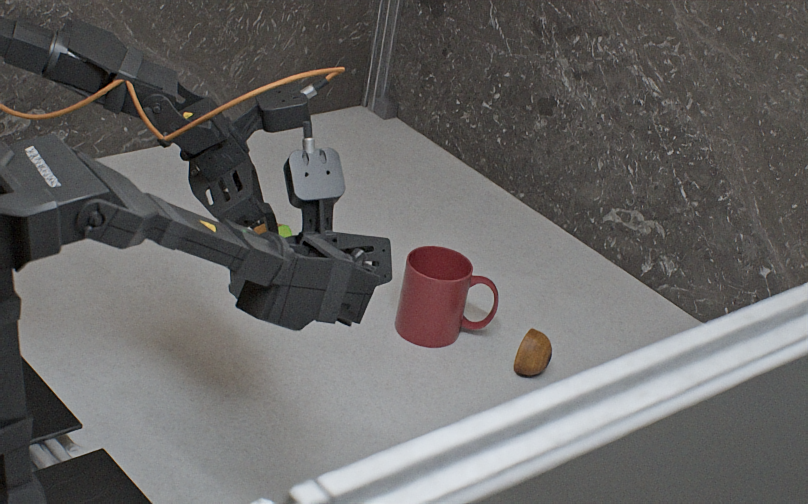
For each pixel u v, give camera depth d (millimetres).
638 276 1936
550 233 2011
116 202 980
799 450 663
